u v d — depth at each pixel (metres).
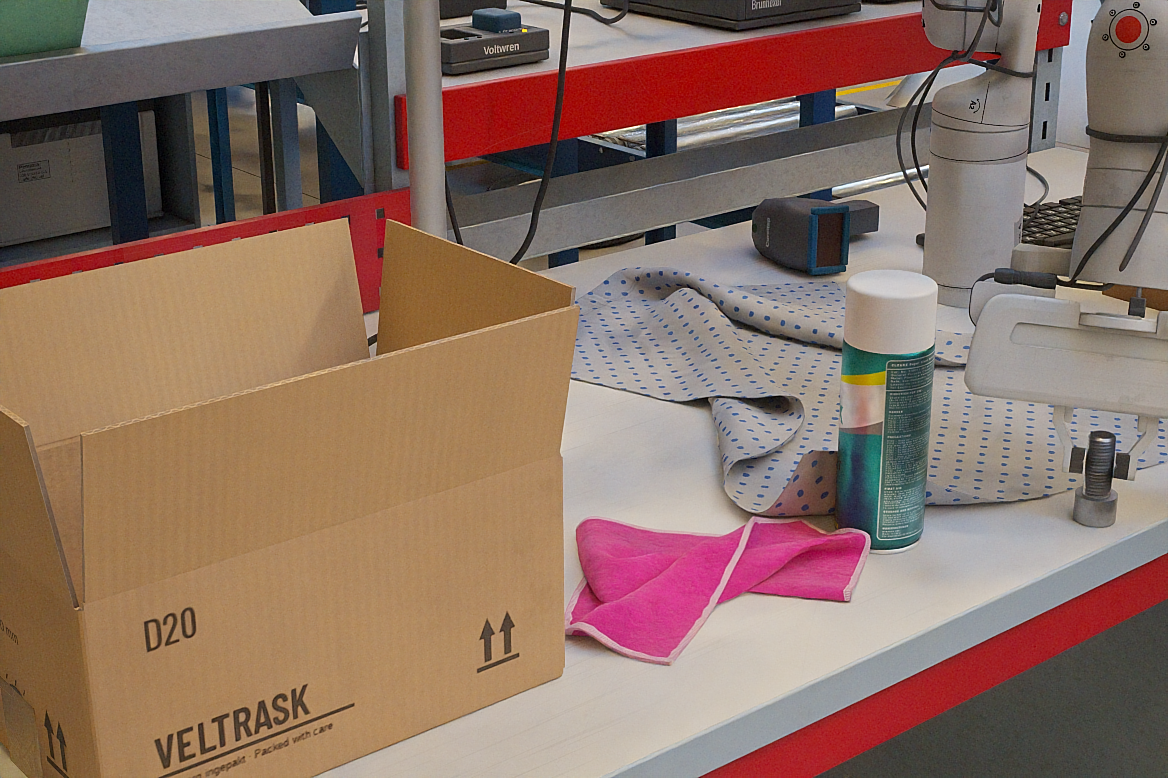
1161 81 1.238
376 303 1.765
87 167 3.808
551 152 1.788
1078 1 4.219
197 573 0.929
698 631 1.170
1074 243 1.293
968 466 1.409
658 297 1.798
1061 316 1.289
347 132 1.775
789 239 1.869
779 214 1.876
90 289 1.085
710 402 1.524
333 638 0.996
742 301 1.711
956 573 1.244
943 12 1.672
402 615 1.022
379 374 0.945
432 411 0.982
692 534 1.299
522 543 1.065
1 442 0.889
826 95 2.924
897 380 1.225
